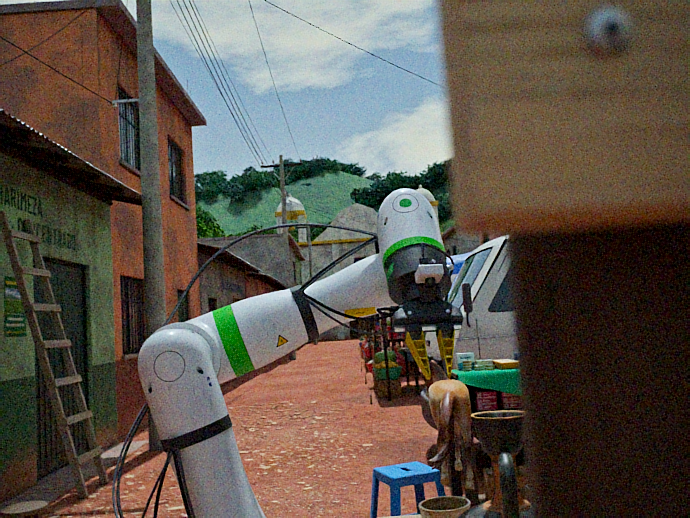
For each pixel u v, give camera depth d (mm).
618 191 105
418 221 1045
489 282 4928
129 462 6433
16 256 5298
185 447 902
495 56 108
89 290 7187
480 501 3456
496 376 3100
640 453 127
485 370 3199
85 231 7162
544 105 107
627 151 106
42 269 5641
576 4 109
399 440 6631
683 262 131
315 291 1149
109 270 7801
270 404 10469
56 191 6497
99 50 8255
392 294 1023
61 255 6506
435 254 1011
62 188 6644
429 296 972
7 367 5347
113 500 1005
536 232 142
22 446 5502
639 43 108
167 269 10704
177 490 5171
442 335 969
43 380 6107
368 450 6229
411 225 1039
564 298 136
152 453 6839
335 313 1146
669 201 105
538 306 141
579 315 133
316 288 1154
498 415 760
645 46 108
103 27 8454
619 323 130
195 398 915
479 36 108
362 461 5759
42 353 5218
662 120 106
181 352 920
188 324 1039
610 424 129
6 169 5547
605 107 107
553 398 138
